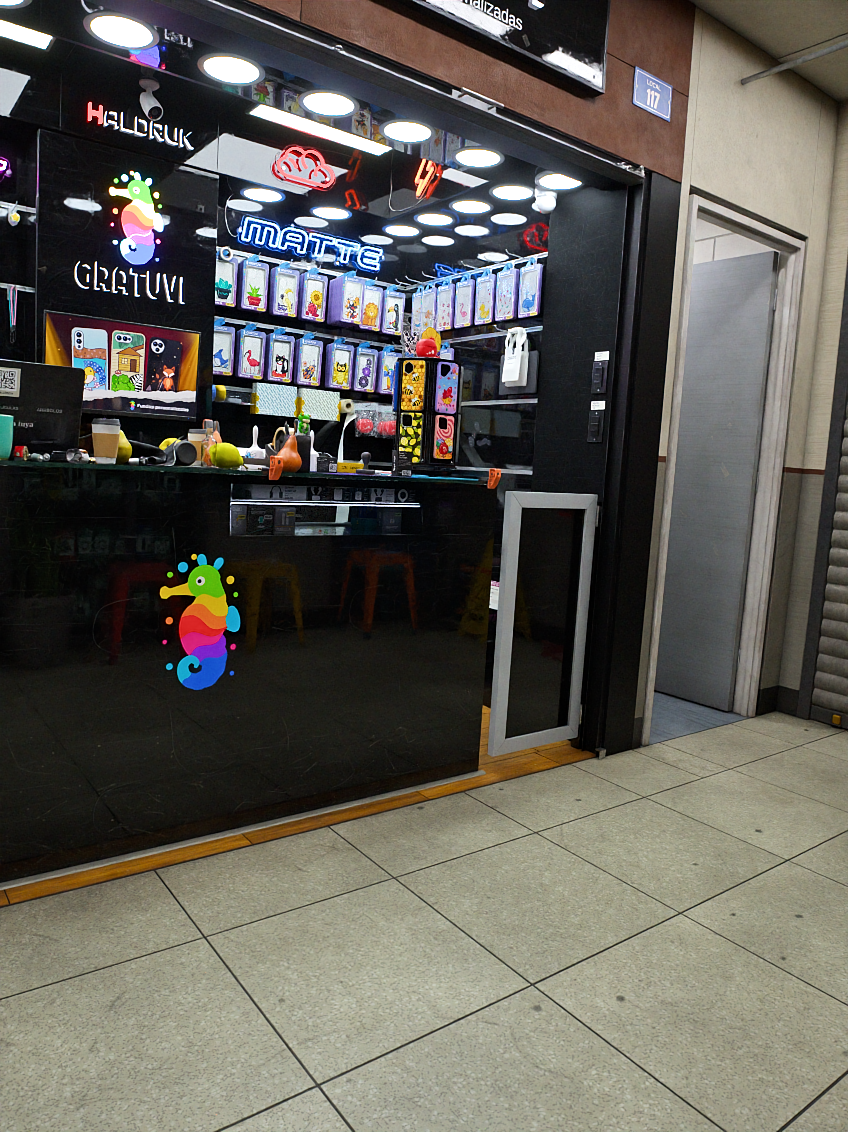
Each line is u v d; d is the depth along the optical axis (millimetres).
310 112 2494
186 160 3010
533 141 2438
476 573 2627
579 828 2353
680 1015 1541
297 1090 1303
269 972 1607
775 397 3418
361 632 2385
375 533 2420
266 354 3498
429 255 3751
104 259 2884
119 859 2007
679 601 3791
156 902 1833
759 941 1808
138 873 1959
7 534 1775
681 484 3761
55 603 1856
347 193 3432
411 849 2167
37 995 1489
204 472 2018
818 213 3363
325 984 1580
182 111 2975
